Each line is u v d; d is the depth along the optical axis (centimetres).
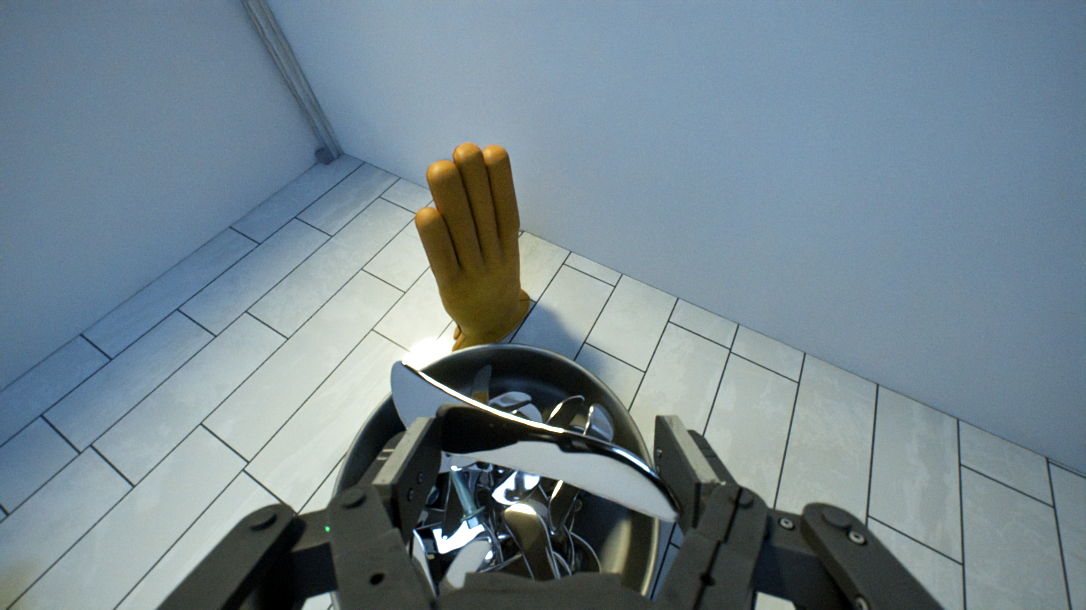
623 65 30.3
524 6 30.7
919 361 37.2
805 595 8.2
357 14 40.1
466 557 25.9
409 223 55.3
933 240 28.4
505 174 29.5
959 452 38.4
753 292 41.3
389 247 52.8
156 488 36.2
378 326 45.9
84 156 39.4
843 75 24.0
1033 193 23.6
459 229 29.5
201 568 7.4
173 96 43.5
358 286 49.2
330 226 54.9
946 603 31.8
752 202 33.5
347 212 56.5
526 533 28.4
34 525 34.5
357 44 43.4
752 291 41.3
